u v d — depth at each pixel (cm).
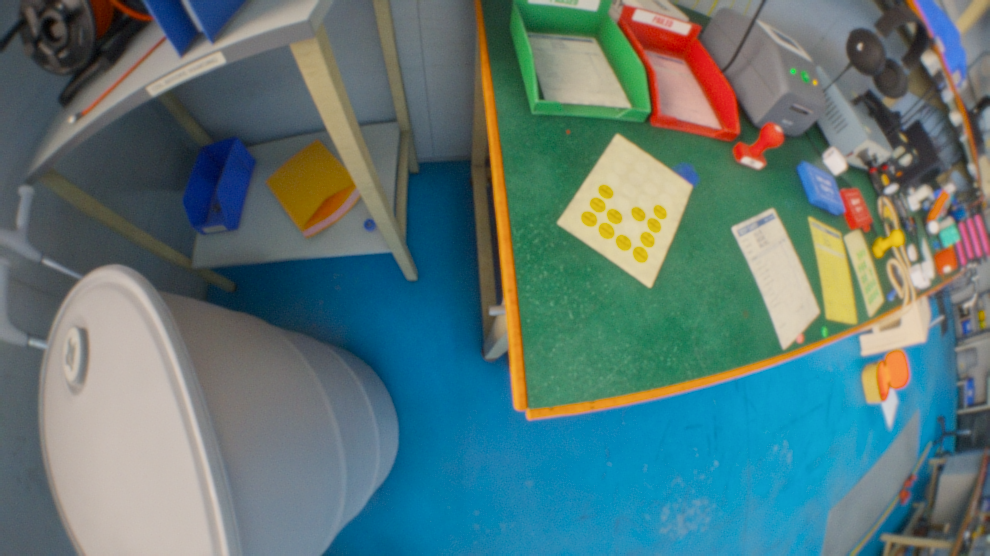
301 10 19.9
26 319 18.2
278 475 25.7
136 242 48.6
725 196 31.0
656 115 31.7
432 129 95.5
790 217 31.6
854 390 95.2
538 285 26.3
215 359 25.3
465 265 100.5
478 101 72.2
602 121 32.4
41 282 23.3
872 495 74.8
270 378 32.5
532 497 81.3
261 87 65.4
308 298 93.9
